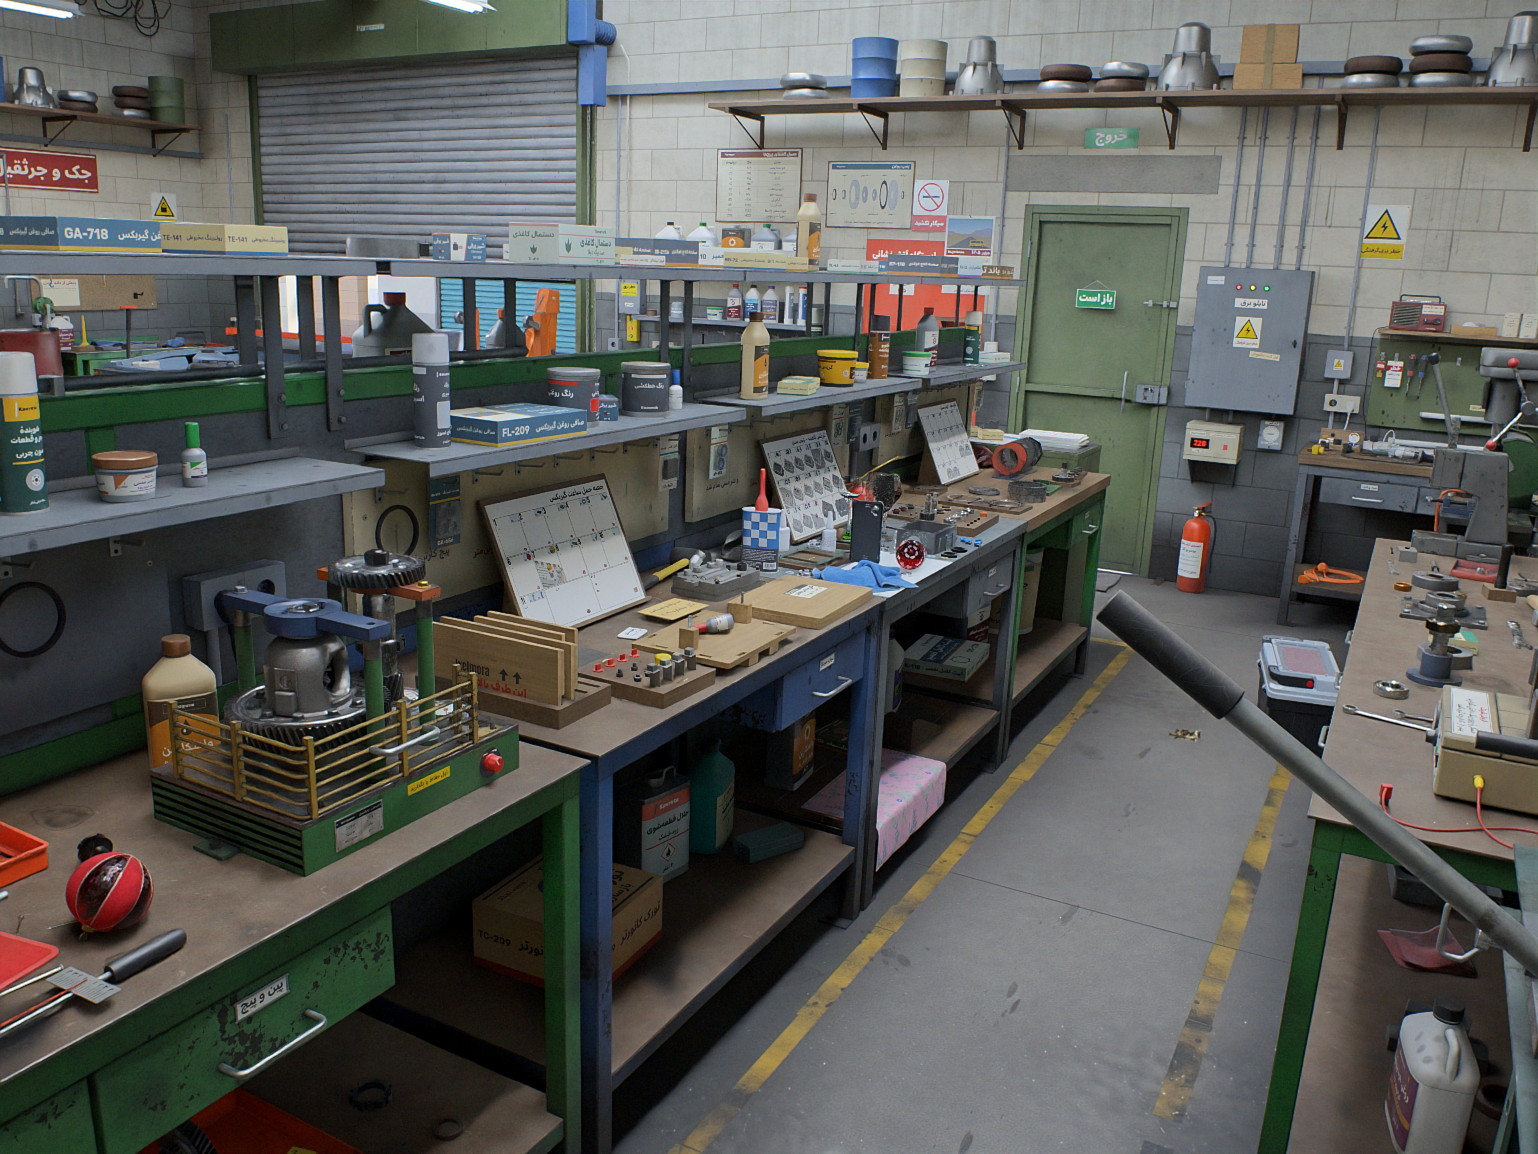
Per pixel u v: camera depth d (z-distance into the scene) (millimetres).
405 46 8357
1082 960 3055
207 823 1647
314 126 9329
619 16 7950
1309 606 6550
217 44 9225
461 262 2151
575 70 8106
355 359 2269
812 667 2729
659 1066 2587
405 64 8785
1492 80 5430
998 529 3889
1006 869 3514
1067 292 6968
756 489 3621
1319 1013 2481
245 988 1427
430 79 8699
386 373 2306
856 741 3076
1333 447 6179
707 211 7927
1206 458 6537
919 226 7261
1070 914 3276
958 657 4532
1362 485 5858
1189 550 6689
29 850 1526
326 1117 2069
